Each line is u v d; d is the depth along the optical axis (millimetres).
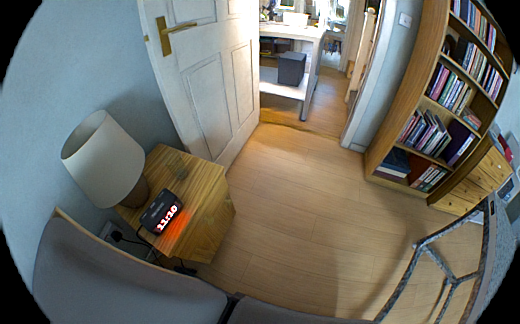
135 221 443
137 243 619
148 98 575
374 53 771
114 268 139
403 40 598
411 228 871
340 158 1343
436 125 629
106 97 383
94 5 148
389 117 951
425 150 775
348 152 1388
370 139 1259
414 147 809
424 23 386
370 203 1055
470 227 658
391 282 645
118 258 180
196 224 512
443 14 197
